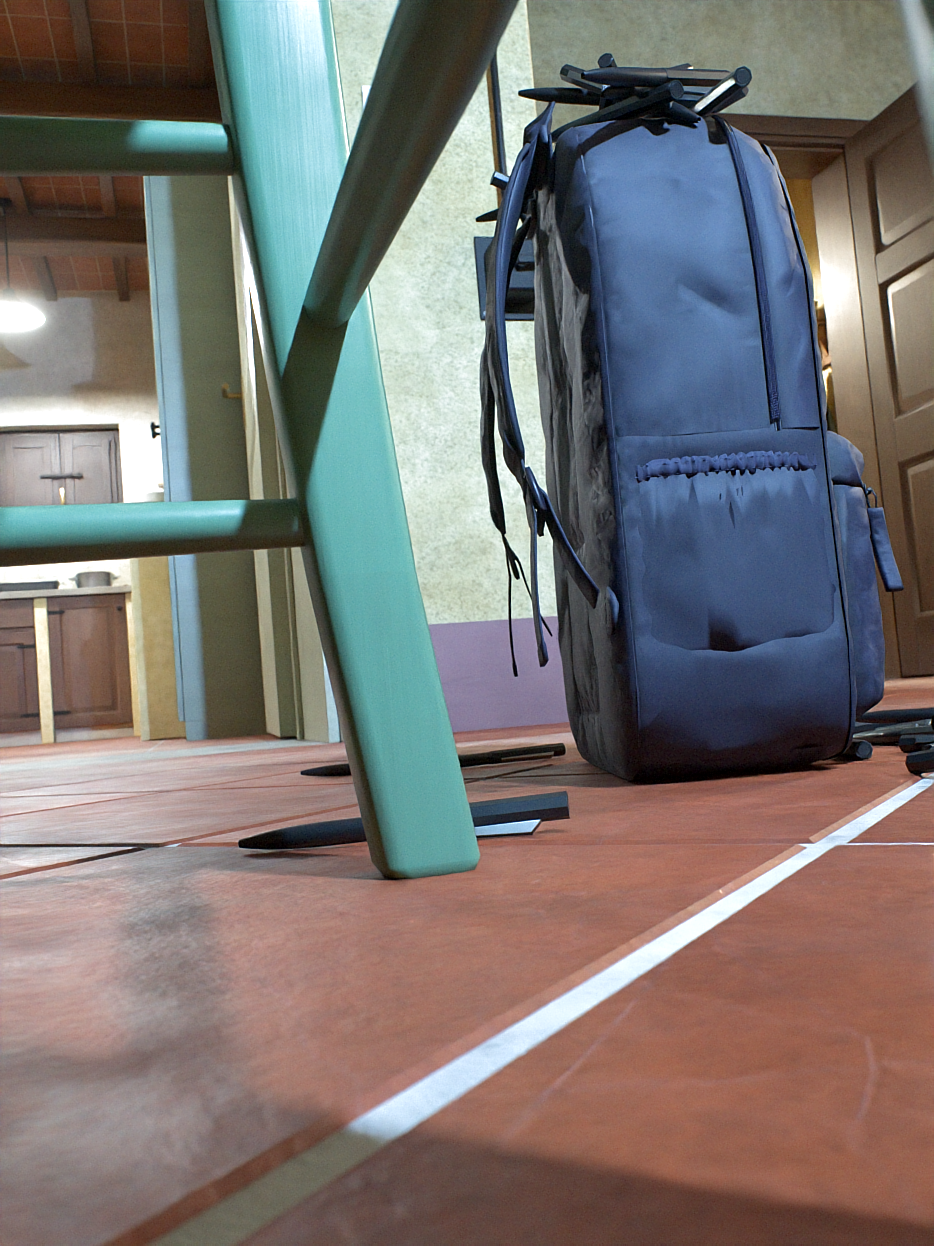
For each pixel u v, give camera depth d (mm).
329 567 366
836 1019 182
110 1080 181
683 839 405
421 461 2036
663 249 626
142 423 7455
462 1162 138
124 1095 173
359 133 262
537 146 725
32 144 365
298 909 325
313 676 2126
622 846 399
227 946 280
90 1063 191
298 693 2376
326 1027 201
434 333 2063
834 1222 115
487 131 2122
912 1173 125
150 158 375
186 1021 213
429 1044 186
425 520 2029
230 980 244
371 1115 161
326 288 342
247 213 374
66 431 7453
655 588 613
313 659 2107
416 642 371
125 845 548
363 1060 181
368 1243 119
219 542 368
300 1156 148
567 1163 135
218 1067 183
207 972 253
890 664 4385
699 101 691
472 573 2041
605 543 630
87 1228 128
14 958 287
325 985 232
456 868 368
